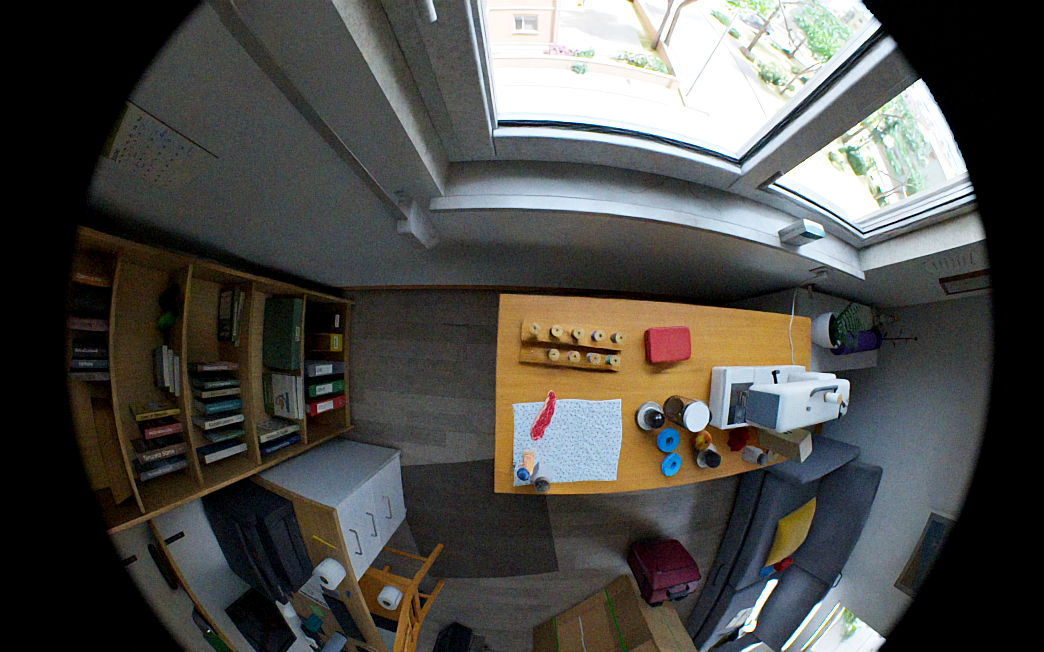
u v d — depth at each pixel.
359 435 1.482
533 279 1.290
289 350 1.000
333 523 0.738
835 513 0.844
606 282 1.274
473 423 1.485
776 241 0.528
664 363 0.757
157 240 0.322
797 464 1.021
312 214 0.532
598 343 0.718
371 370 1.495
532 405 0.754
